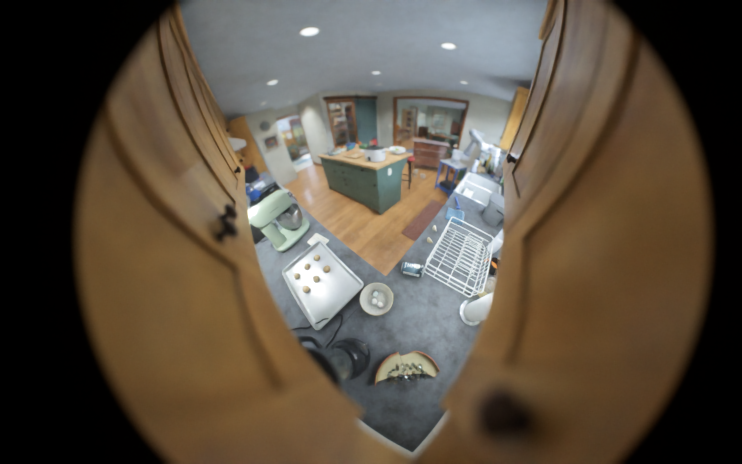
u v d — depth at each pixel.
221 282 0.078
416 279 0.687
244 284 0.110
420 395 0.332
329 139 3.030
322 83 1.456
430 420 0.253
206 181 0.119
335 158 2.001
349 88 2.210
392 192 2.288
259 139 2.096
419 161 3.511
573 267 0.055
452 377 0.372
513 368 0.054
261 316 0.101
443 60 0.793
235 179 0.361
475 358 0.105
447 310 0.575
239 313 0.078
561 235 0.081
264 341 0.077
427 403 0.306
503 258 0.196
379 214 2.373
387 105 3.281
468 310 0.514
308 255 0.761
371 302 0.583
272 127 2.191
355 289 0.642
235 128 1.154
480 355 0.101
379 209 2.254
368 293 0.609
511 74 0.604
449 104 4.721
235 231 0.118
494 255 0.773
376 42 0.527
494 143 2.414
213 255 0.084
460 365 0.402
